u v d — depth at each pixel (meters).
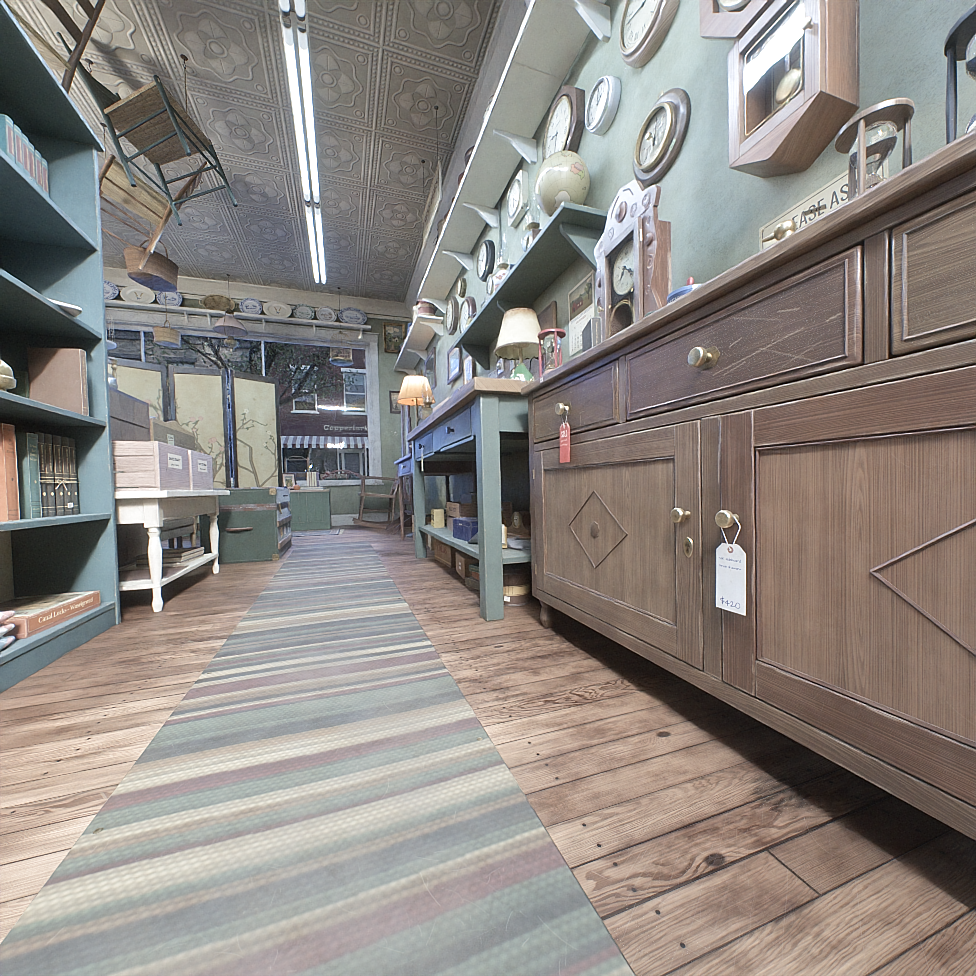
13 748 0.808
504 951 0.430
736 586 0.676
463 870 0.522
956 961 0.415
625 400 0.945
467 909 0.473
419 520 2.883
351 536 4.366
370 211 3.938
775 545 0.631
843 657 0.550
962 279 0.430
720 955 0.425
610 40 1.622
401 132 3.074
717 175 1.193
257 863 0.539
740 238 1.132
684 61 1.290
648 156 1.421
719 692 0.731
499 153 2.314
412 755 0.749
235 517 2.875
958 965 0.411
